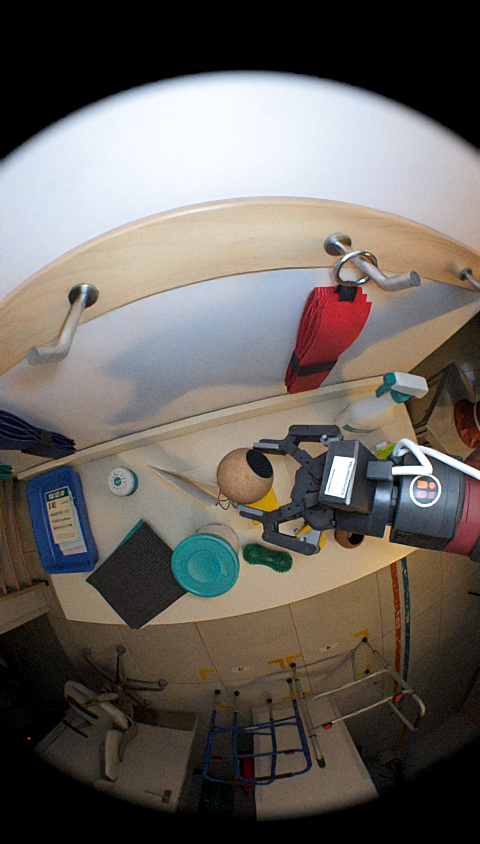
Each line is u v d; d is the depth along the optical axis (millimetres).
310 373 284
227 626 1166
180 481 431
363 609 1170
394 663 1041
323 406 565
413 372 1480
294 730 674
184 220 98
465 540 116
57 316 131
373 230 116
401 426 556
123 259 112
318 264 159
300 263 157
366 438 550
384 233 117
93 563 444
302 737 486
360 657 1083
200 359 302
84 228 81
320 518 211
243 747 832
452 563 1196
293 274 186
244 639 1146
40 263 86
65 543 490
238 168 71
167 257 125
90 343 198
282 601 477
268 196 95
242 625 1167
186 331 238
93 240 89
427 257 136
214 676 1074
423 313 266
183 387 367
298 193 95
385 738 701
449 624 1074
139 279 136
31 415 269
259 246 134
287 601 477
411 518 127
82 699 544
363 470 137
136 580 459
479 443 625
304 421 558
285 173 77
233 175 77
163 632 1147
